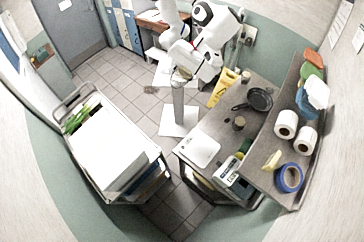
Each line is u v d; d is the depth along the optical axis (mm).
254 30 1320
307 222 217
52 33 1800
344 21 386
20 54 979
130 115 1970
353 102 256
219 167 709
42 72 1461
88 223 501
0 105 400
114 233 602
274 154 376
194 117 1896
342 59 402
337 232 106
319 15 700
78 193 659
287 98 525
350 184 151
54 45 1912
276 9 993
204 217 1308
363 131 172
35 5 1223
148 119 1926
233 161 670
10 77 554
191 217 1317
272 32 1203
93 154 650
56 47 2022
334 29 563
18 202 232
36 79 1213
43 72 1474
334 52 524
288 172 379
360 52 234
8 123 417
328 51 638
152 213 1352
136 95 2139
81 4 1876
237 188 600
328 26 693
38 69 1389
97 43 2681
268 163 362
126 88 2223
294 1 800
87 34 2378
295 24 955
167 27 1556
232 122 897
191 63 551
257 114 916
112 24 2382
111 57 2687
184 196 1436
